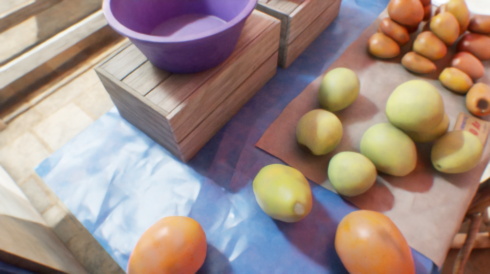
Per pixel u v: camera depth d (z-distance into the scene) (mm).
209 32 590
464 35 979
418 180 764
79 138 876
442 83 917
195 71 715
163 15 826
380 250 552
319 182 769
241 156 824
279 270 660
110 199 767
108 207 756
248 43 781
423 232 692
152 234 592
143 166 817
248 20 833
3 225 985
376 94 926
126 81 719
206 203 753
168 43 581
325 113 757
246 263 671
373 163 741
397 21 937
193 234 598
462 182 756
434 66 929
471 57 920
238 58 751
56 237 1429
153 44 588
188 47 610
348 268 601
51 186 793
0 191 1285
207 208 745
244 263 671
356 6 1183
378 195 746
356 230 582
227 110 850
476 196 942
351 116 882
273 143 840
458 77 886
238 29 655
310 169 791
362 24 1120
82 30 1887
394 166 711
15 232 1024
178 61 663
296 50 991
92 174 809
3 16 1938
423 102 657
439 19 879
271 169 663
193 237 595
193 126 747
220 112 823
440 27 880
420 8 905
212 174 797
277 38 867
